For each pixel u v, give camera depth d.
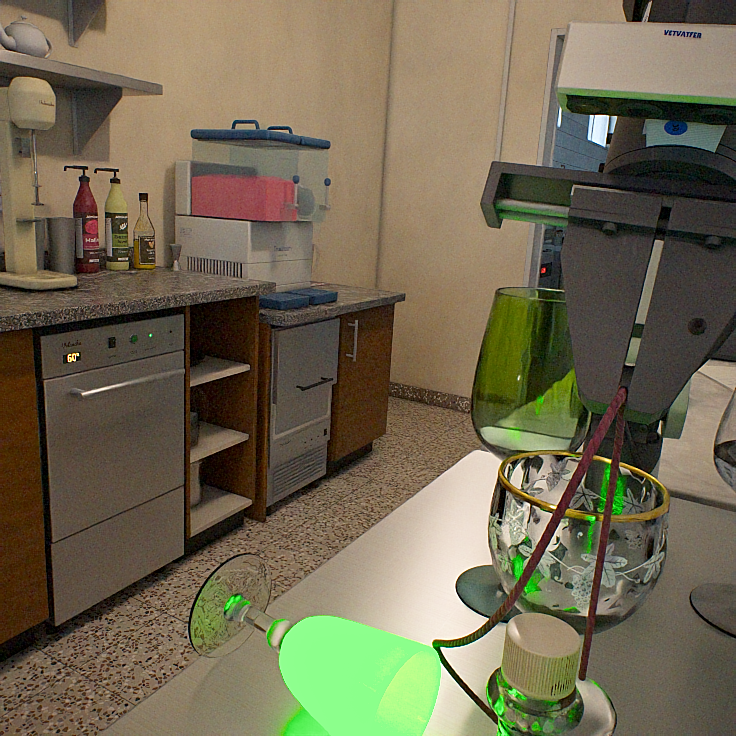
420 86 3.812
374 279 4.141
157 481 2.005
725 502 0.720
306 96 3.270
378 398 3.128
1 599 1.619
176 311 2.028
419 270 4.013
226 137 2.402
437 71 3.748
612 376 0.266
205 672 0.420
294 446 2.621
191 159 2.706
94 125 2.203
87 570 1.842
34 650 1.780
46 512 1.715
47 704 1.600
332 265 3.714
